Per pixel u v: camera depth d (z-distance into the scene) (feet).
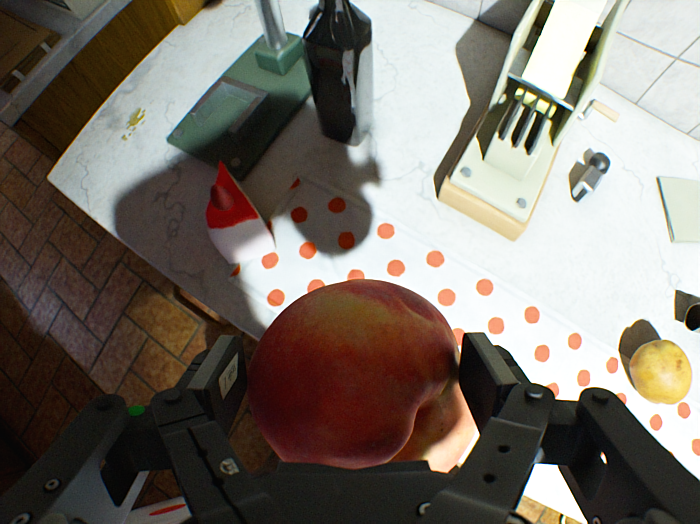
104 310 4.726
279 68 1.774
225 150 1.730
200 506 0.186
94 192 1.787
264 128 1.748
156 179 1.771
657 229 1.536
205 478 0.208
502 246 1.568
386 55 1.891
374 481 0.233
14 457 3.796
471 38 1.907
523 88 1.399
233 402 0.407
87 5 2.230
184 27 2.096
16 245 5.150
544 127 1.291
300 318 0.443
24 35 2.173
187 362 4.474
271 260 1.612
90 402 0.295
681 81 1.481
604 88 1.780
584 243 1.546
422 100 1.793
